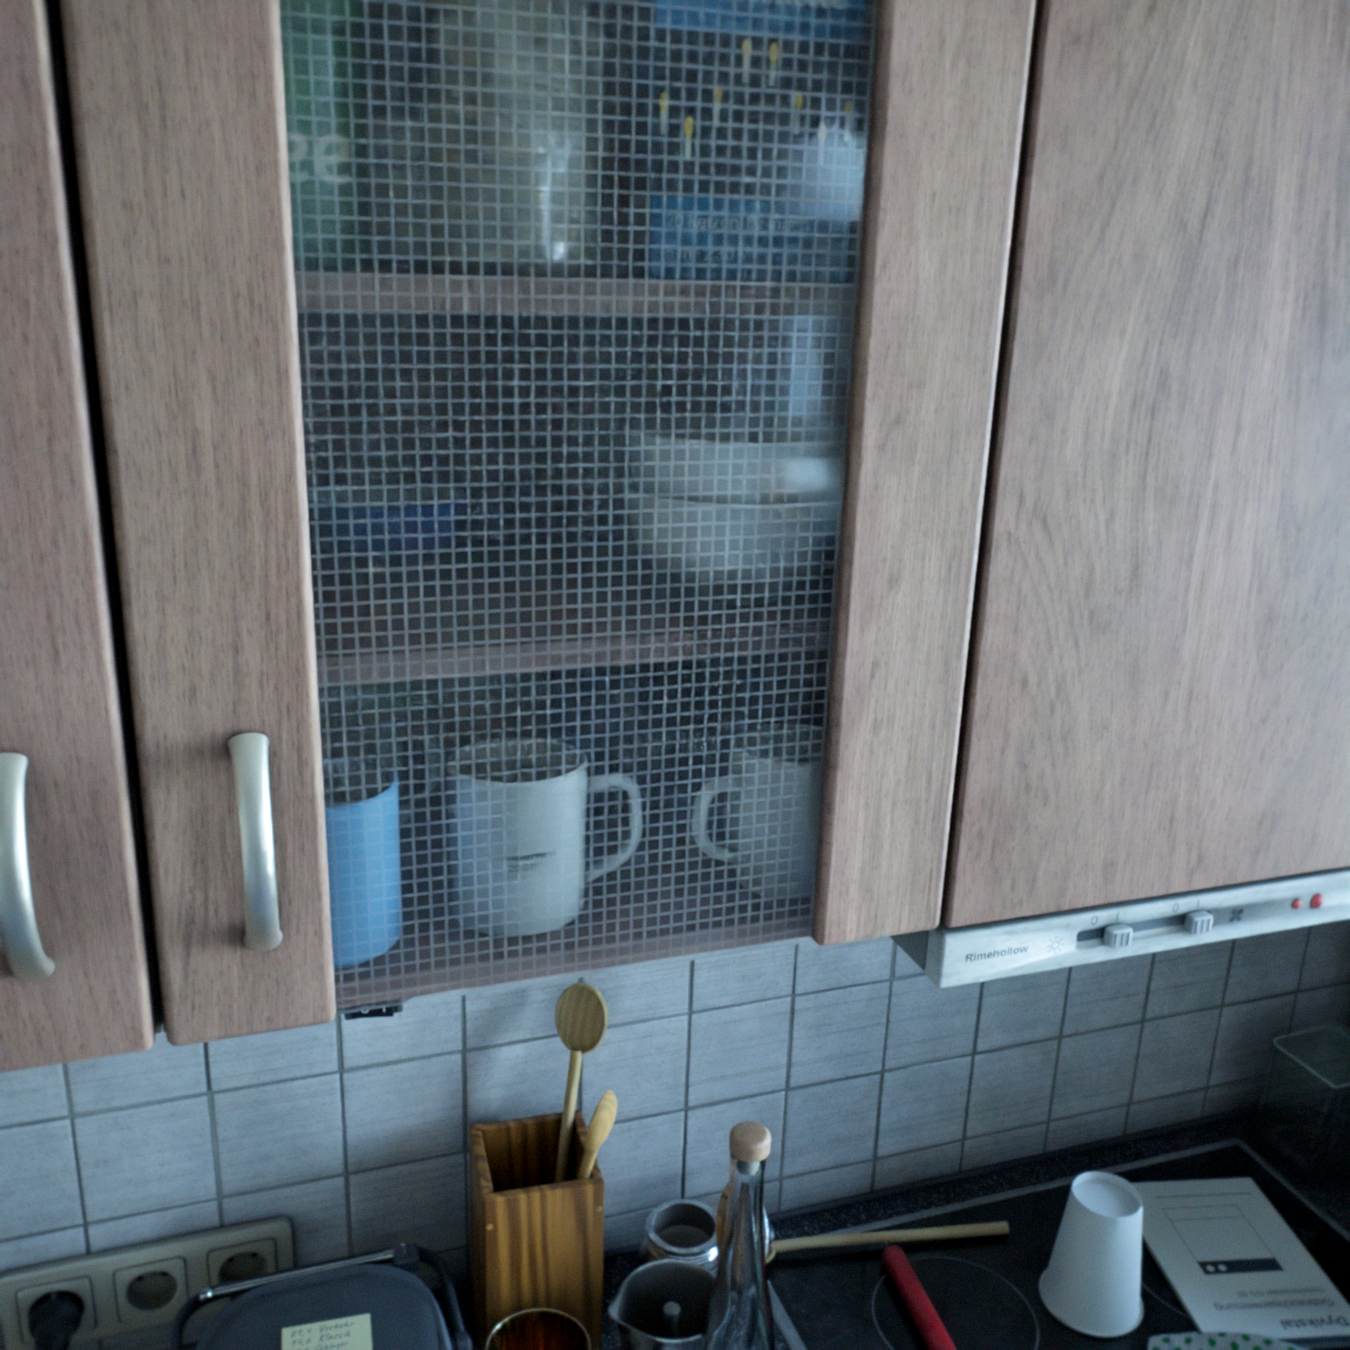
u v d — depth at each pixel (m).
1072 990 1.319
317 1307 0.975
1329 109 0.719
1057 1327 1.152
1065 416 0.723
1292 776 0.864
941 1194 1.317
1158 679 0.801
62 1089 1.001
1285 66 0.702
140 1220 1.056
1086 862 0.827
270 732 0.630
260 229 0.563
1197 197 0.709
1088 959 0.853
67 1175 1.023
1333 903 0.914
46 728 0.596
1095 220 0.693
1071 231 0.690
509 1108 1.139
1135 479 0.751
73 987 0.636
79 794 0.609
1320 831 0.888
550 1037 1.133
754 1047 1.208
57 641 0.586
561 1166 1.108
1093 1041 1.351
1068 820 0.812
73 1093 1.005
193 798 0.628
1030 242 0.684
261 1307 0.976
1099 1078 1.370
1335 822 0.890
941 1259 1.226
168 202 0.548
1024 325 0.698
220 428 0.581
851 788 0.751
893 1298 1.179
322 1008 0.684
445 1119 1.122
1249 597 0.805
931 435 0.699
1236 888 0.882
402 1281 1.010
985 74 0.648
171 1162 1.049
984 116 0.655
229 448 0.585
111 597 0.608
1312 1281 1.206
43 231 0.536
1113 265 0.704
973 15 0.637
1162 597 0.783
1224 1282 1.202
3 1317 1.031
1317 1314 1.169
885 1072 1.271
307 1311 0.971
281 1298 0.985
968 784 0.778
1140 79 0.677
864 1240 1.229
